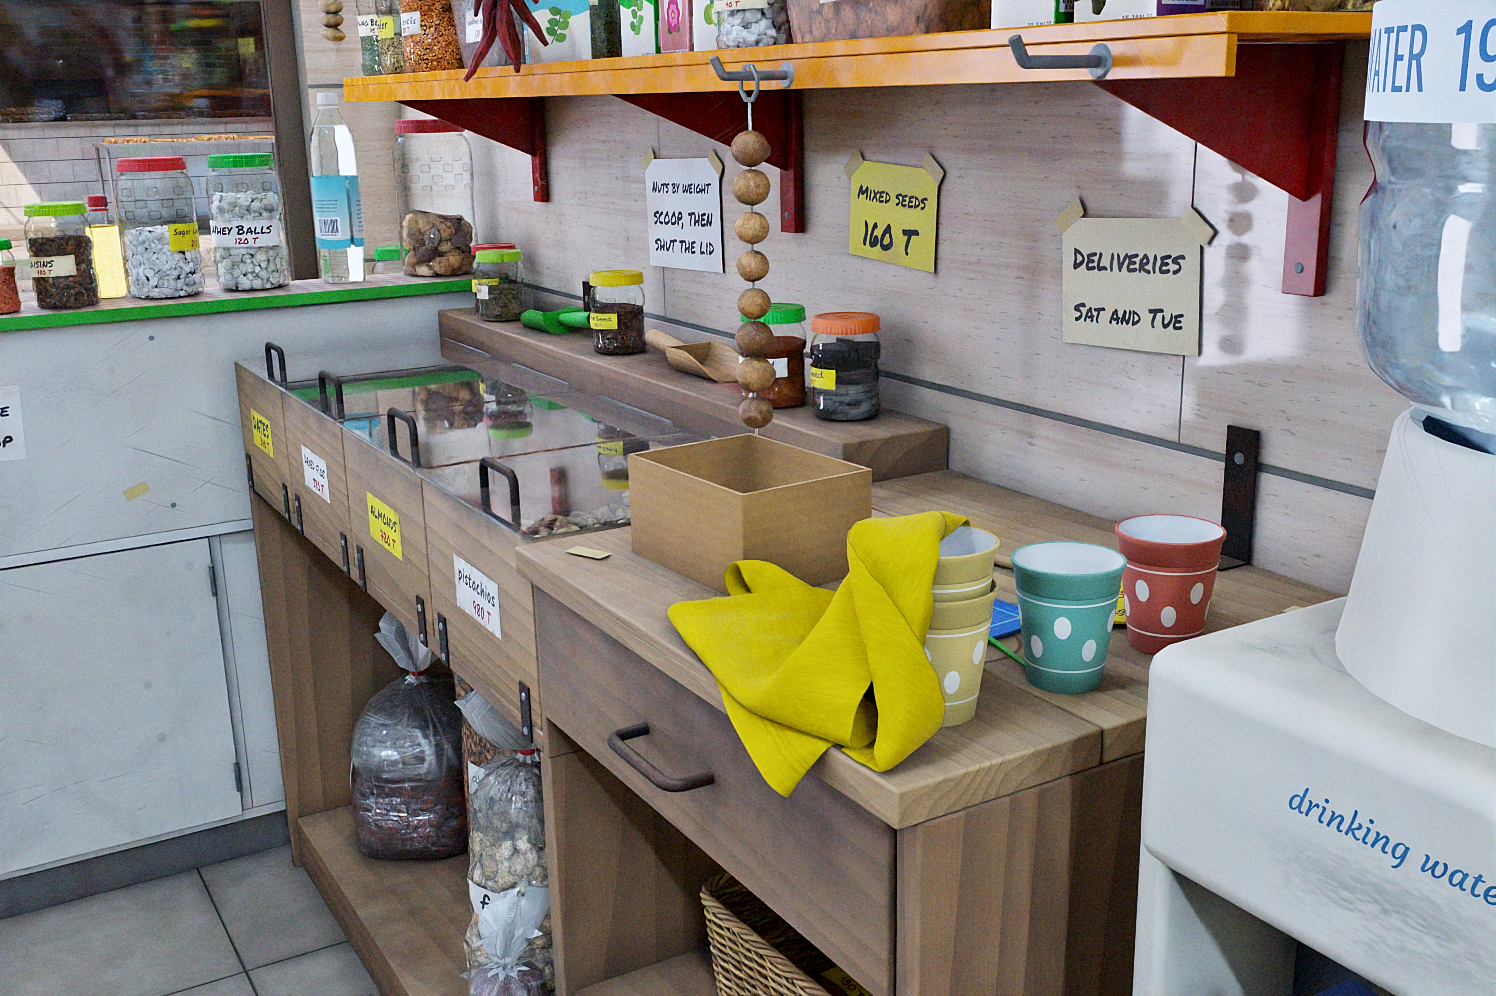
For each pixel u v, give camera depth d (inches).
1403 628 26.14
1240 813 27.78
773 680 35.40
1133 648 39.93
